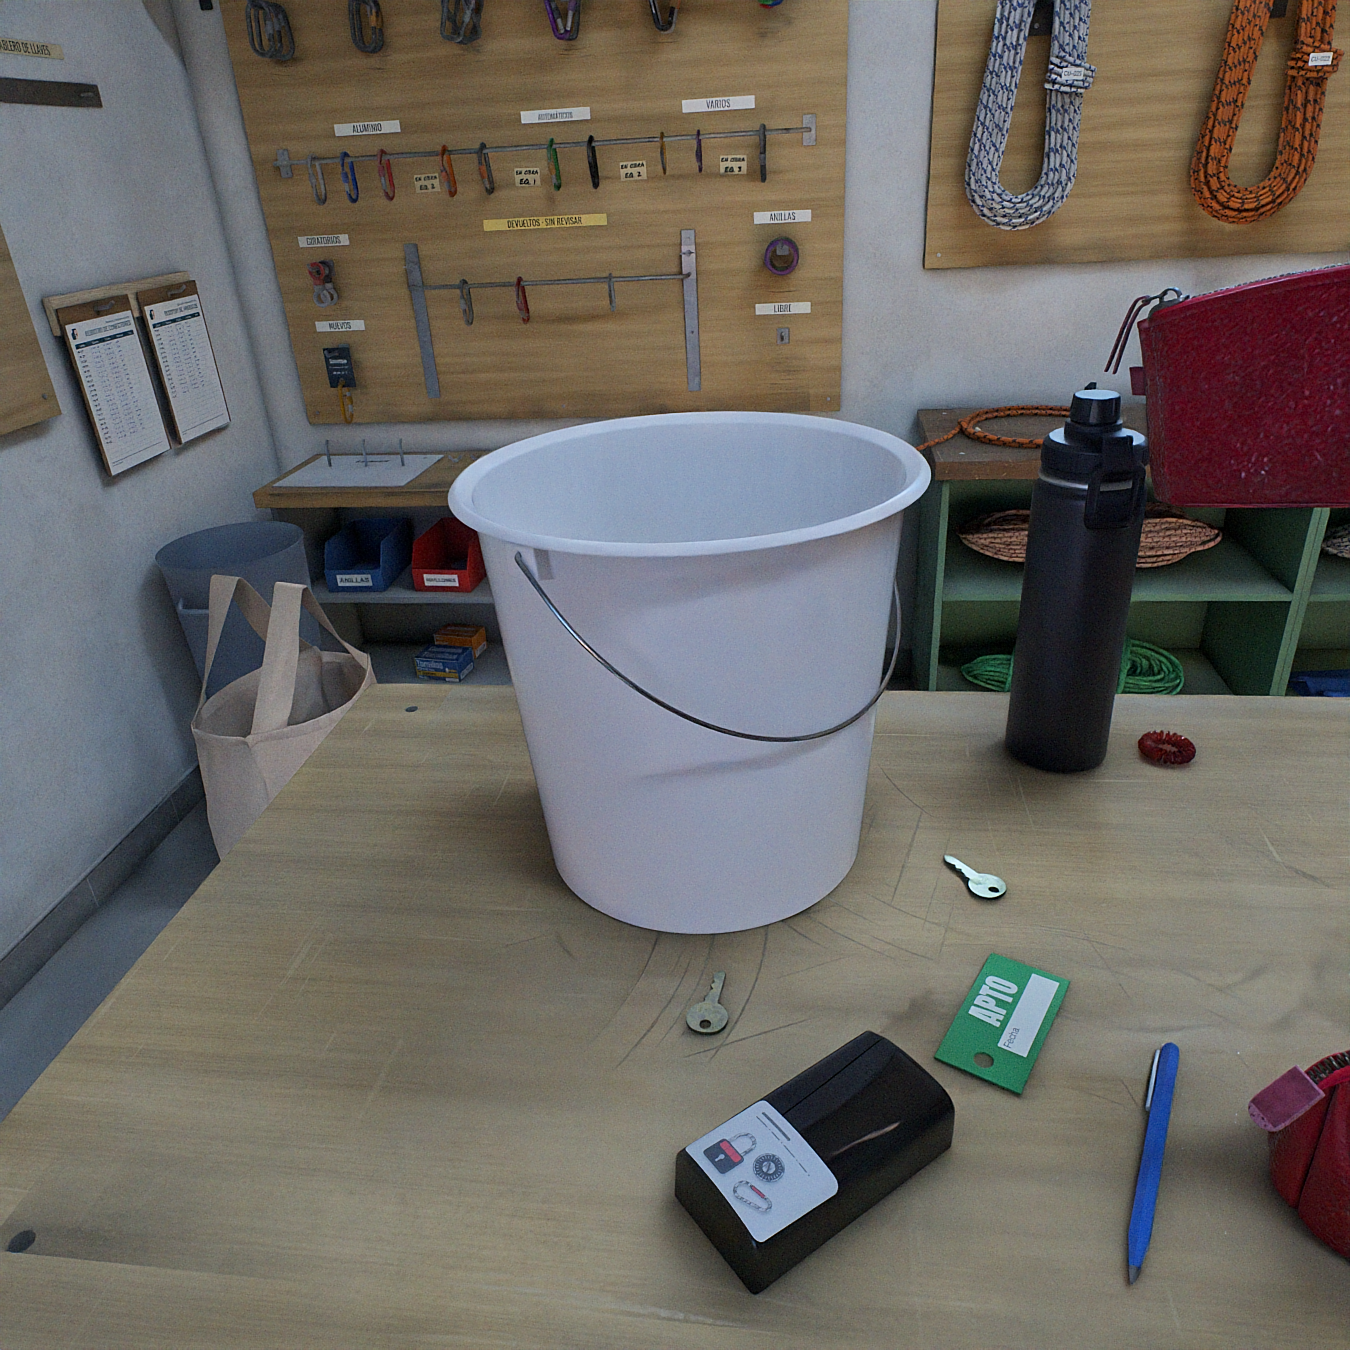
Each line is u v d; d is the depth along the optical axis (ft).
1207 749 2.550
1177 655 8.600
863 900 2.114
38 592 6.384
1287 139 6.793
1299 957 1.903
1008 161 7.298
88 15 6.759
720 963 1.973
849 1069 1.594
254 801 6.263
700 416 2.350
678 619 1.667
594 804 1.946
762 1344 1.340
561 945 2.043
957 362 8.024
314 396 8.794
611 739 1.832
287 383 8.838
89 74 6.774
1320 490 1.509
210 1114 1.720
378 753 2.758
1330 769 2.443
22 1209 1.578
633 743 1.818
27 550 6.292
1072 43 6.691
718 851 1.928
